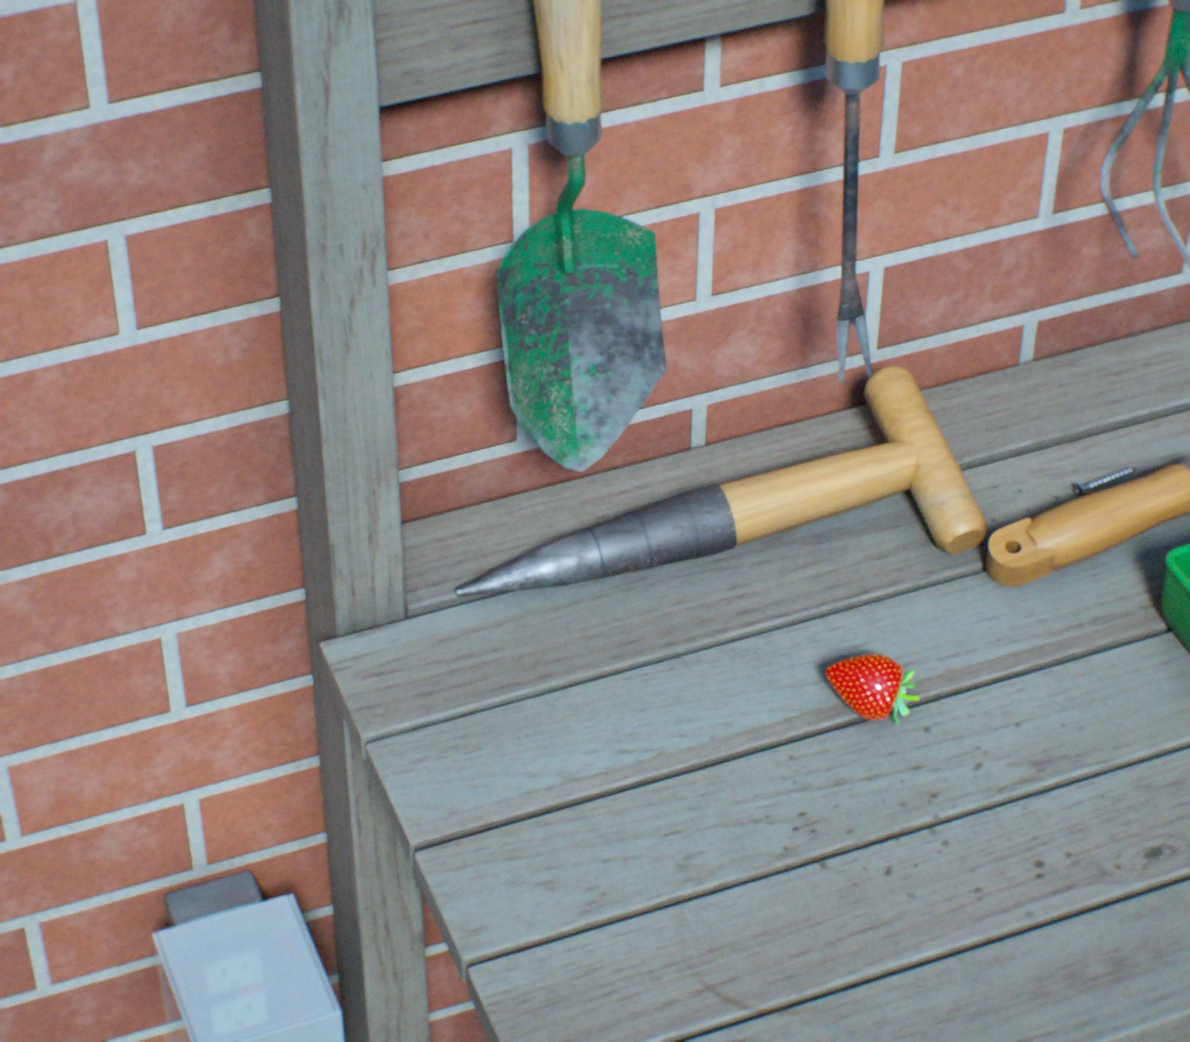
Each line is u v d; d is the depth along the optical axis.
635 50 1.390
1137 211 1.650
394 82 1.350
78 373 1.448
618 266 1.440
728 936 1.374
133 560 1.542
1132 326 1.712
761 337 1.606
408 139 1.429
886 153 1.551
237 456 1.522
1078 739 1.465
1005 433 1.631
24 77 1.325
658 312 1.448
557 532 1.572
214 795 1.684
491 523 1.576
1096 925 1.379
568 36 1.321
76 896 1.697
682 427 1.629
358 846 1.640
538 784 1.442
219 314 1.456
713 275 1.562
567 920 1.380
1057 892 1.393
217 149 1.391
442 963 1.865
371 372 1.415
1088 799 1.436
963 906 1.387
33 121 1.342
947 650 1.510
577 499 1.590
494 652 1.507
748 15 1.401
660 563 1.543
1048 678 1.495
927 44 1.511
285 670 1.639
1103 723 1.473
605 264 1.441
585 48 1.327
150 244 1.413
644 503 1.588
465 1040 1.928
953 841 1.416
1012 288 1.654
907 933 1.375
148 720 1.624
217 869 1.727
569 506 1.586
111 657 1.583
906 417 1.577
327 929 1.801
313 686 1.632
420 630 1.518
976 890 1.394
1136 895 1.400
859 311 1.483
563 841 1.415
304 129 1.306
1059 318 1.684
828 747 1.461
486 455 1.587
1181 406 1.654
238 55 1.360
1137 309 1.704
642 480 1.602
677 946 1.369
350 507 1.468
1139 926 1.378
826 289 1.600
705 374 1.608
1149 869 1.404
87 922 1.715
